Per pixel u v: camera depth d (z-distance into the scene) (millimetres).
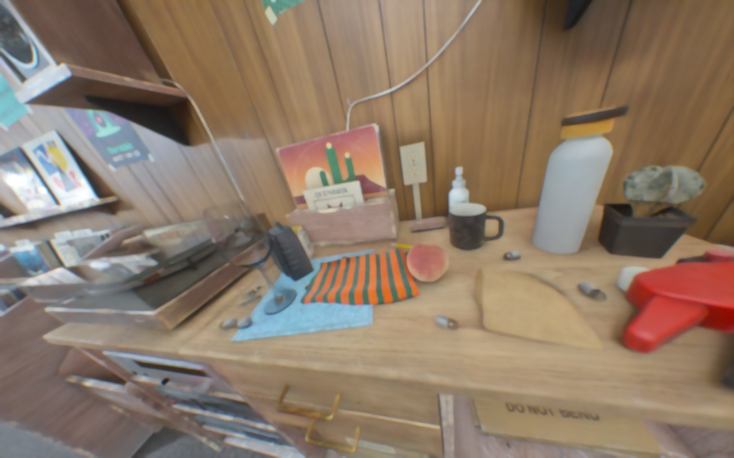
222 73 549
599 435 362
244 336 320
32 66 408
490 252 401
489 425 403
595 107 434
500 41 413
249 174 694
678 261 255
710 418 155
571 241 338
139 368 509
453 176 563
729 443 297
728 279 210
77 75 396
